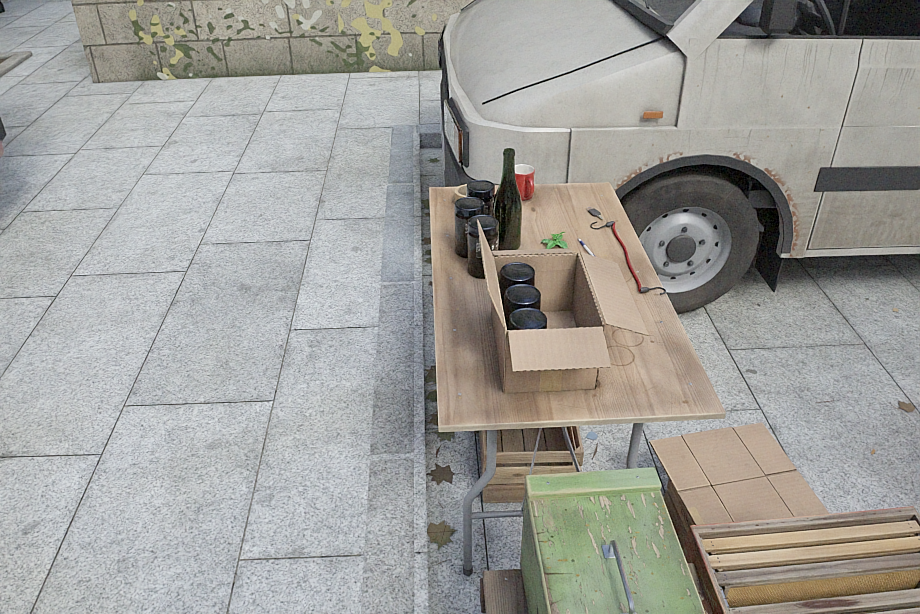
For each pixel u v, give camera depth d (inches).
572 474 57.29
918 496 90.37
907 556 56.50
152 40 212.08
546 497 56.01
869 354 114.06
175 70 217.66
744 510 78.01
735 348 115.62
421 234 146.52
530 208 92.27
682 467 83.26
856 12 140.68
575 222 89.18
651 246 115.84
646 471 57.45
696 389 63.98
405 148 172.54
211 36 212.63
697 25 94.77
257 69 219.05
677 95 99.77
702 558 56.71
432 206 92.91
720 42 95.70
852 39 96.21
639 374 65.73
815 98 100.18
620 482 56.55
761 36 95.76
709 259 118.78
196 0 206.56
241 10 208.96
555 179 106.10
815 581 56.31
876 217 111.81
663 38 99.21
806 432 100.12
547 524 54.12
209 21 210.14
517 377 62.82
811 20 108.13
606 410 61.92
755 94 99.47
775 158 105.19
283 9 209.53
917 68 98.26
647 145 103.07
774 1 90.45
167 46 213.44
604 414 61.52
